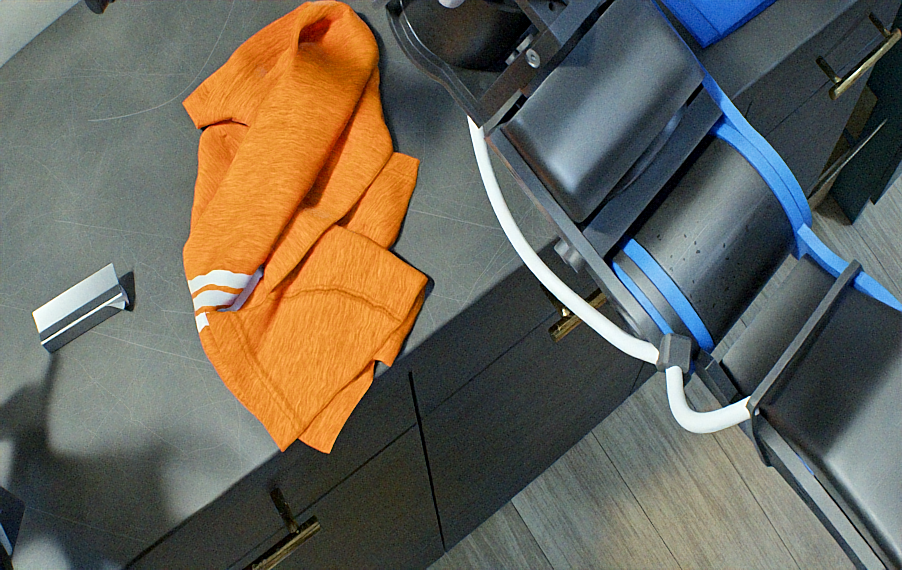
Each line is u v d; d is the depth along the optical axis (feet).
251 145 1.783
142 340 1.711
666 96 0.896
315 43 1.964
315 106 1.811
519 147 0.926
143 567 1.564
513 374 2.576
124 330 1.722
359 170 1.808
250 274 1.663
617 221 0.975
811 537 4.308
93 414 1.644
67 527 1.542
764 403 0.872
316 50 1.896
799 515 4.368
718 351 4.800
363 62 1.900
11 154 1.943
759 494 4.437
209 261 1.684
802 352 0.868
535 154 0.912
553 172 0.910
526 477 4.037
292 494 2.045
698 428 0.859
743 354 0.944
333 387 1.619
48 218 1.851
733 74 1.950
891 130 4.329
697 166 0.981
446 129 1.899
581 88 0.897
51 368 1.689
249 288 1.699
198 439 1.620
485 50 0.992
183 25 2.078
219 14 2.084
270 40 1.979
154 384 1.670
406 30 1.024
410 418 2.223
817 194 4.824
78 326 1.690
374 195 1.785
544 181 0.951
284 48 1.999
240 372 1.614
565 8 0.855
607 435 4.626
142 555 1.525
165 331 1.718
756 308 4.903
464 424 2.612
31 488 1.575
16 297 1.766
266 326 1.668
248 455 1.605
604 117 0.899
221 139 1.885
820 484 0.806
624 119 0.897
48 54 2.081
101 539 1.534
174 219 1.831
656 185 0.971
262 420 1.580
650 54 0.892
